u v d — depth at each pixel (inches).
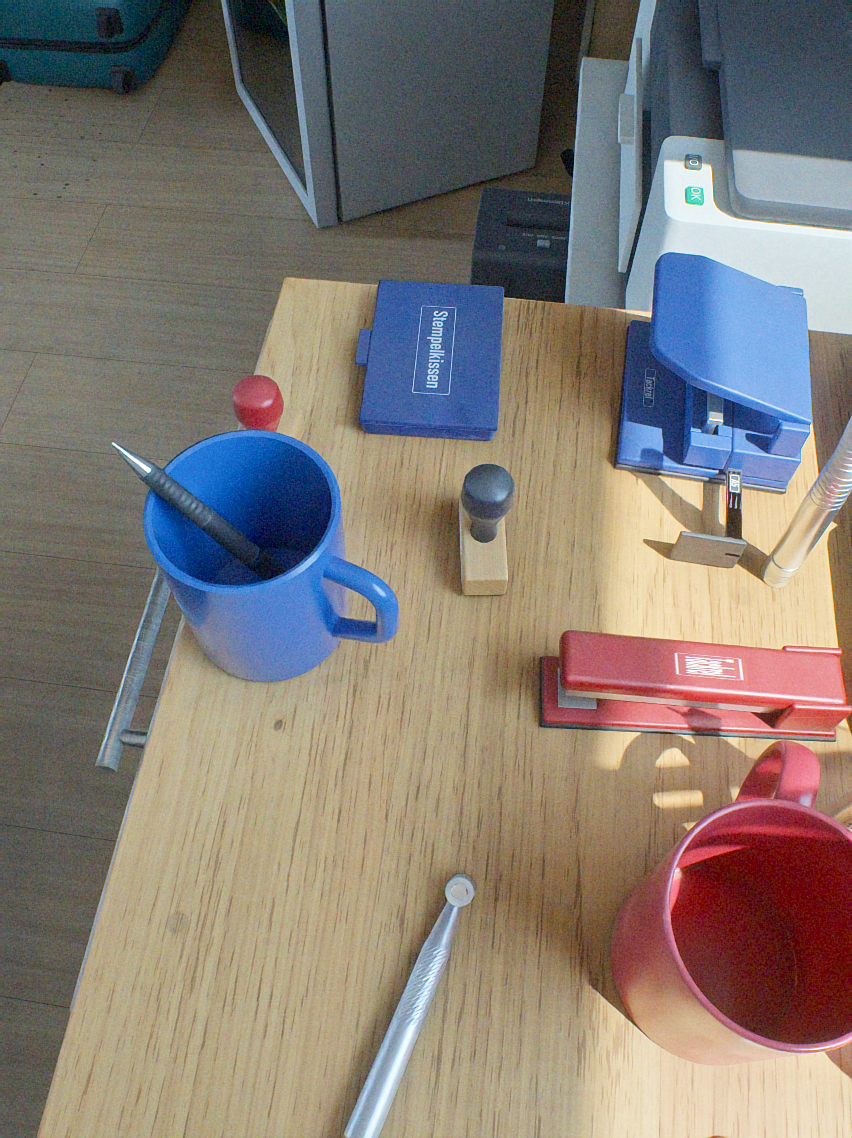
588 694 16.47
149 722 47.75
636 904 13.58
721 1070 14.19
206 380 59.67
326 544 14.67
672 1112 13.90
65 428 57.60
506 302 22.70
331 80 57.29
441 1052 14.32
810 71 24.81
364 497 19.70
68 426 57.68
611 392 21.25
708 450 19.05
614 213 31.58
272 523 18.02
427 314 21.66
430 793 16.45
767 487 19.74
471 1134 13.74
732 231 22.61
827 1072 14.17
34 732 47.40
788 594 18.57
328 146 61.04
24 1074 39.34
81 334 61.72
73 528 53.80
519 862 15.84
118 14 69.11
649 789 16.51
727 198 23.04
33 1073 39.37
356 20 54.73
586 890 15.60
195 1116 13.82
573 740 16.97
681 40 26.74
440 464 20.16
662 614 18.32
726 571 18.83
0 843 44.47
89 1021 14.48
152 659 49.57
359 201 65.79
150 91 76.04
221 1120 13.80
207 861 15.80
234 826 16.11
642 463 19.81
